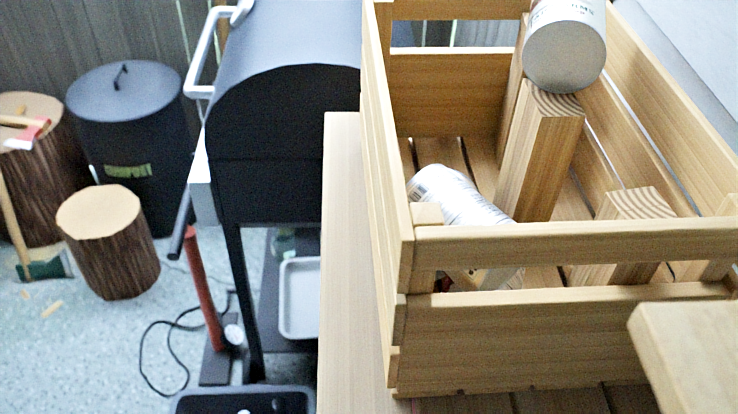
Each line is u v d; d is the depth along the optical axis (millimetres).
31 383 1668
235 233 1216
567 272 680
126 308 1865
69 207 1762
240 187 1122
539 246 423
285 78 958
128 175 1868
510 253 426
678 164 558
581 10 548
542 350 527
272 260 1824
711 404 251
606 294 483
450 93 803
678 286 491
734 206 447
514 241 417
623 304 484
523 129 610
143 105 1750
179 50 1967
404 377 544
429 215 427
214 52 1978
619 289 487
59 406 1621
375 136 590
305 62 941
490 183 788
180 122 1896
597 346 530
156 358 1740
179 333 1805
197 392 1397
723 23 585
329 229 734
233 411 1453
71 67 1995
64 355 1736
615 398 579
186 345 1775
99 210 1756
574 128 570
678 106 554
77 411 1612
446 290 580
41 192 1904
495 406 570
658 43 723
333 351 609
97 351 1750
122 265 1782
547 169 606
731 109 566
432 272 461
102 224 1715
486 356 527
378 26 700
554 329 504
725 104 574
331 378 587
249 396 1412
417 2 706
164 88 1813
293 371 1723
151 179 1901
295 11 1075
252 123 1020
